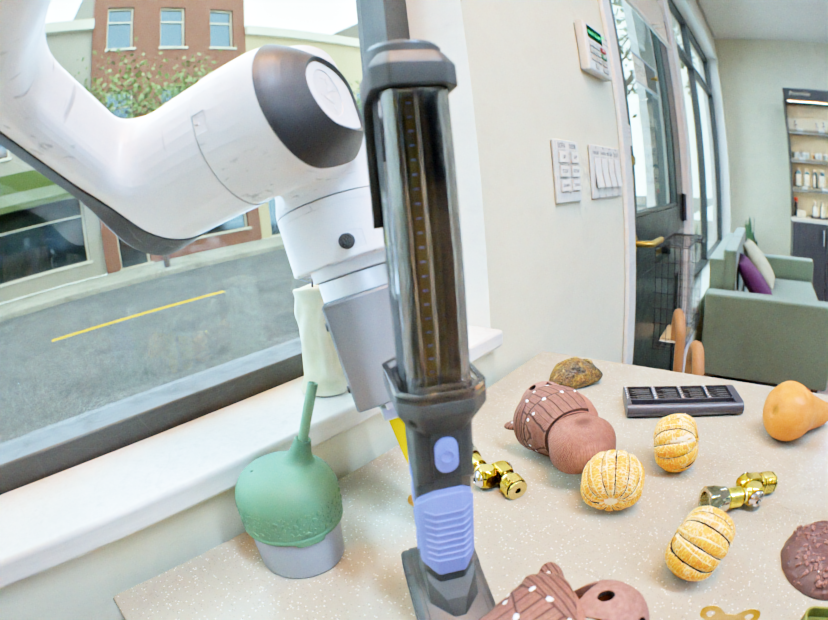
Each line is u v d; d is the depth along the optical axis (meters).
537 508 0.398
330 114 0.263
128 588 0.324
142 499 0.324
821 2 1.978
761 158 3.772
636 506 0.372
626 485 0.347
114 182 0.256
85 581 0.294
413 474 0.261
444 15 0.589
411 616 0.293
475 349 0.625
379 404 0.337
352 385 0.334
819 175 3.196
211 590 0.319
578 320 0.933
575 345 0.936
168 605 0.297
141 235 0.286
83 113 0.224
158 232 0.289
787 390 0.391
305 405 0.344
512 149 0.688
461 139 0.635
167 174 0.258
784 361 1.878
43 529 0.270
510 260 0.709
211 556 0.361
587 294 0.957
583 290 0.938
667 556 0.273
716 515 0.265
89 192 0.252
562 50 0.805
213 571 0.342
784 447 0.391
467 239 0.674
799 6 2.221
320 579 0.336
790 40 3.059
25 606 0.247
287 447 0.422
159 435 0.433
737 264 2.222
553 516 0.383
